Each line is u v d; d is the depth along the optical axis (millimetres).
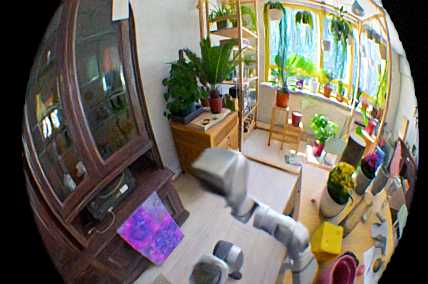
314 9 1183
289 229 233
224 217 1216
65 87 217
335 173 365
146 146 783
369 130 1029
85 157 395
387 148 823
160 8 857
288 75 1645
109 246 443
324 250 219
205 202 1375
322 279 159
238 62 1011
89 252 288
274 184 1488
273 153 1966
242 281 690
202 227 1133
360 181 369
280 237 246
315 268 162
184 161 1579
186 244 983
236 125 1615
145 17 772
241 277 712
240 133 1829
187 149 1420
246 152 2043
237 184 198
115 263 448
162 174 925
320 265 232
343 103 1534
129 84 584
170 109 1266
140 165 980
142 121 726
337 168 376
